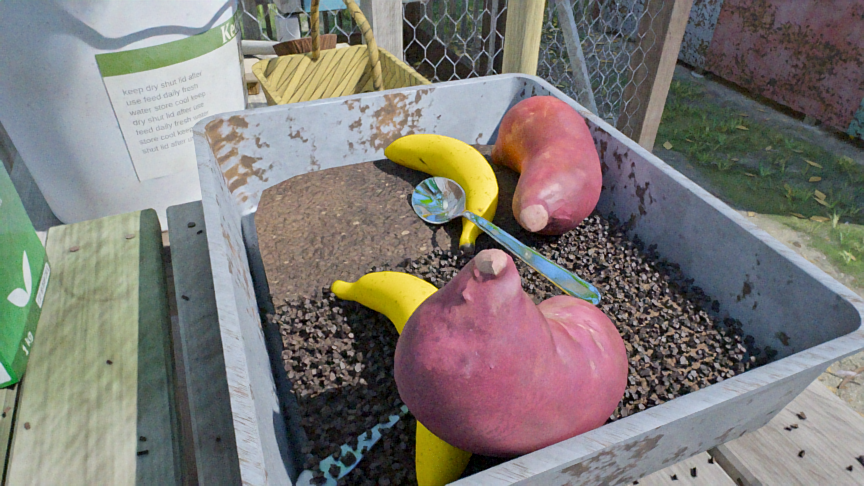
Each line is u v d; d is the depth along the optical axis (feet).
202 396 1.203
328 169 1.712
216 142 1.582
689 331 1.193
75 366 1.262
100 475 1.057
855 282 5.791
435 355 0.688
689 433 0.961
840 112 8.220
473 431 0.724
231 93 2.078
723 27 9.634
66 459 1.082
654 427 0.798
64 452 1.093
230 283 1.026
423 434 0.887
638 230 1.477
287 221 1.491
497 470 0.742
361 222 1.487
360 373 1.088
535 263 1.203
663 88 5.462
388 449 0.932
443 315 0.691
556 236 1.431
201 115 1.971
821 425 1.170
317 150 1.725
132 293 1.454
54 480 1.048
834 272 5.914
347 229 1.466
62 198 2.010
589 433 0.789
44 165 1.922
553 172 1.305
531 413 0.728
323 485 0.893
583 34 12.227
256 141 1.644
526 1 1.781
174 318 3.984
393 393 1.051
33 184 2.380
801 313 1.097
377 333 1.152
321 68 2.908
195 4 1.789
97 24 1.624
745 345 1.219
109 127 1.813
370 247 1.409
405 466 0.940
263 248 1.400
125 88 1.758
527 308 0.712
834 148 8.156
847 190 7.233
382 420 0.974
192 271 1.527
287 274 1.327
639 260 1.341
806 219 6.692
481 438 0.734
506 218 1.510
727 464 1.122
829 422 1.176
